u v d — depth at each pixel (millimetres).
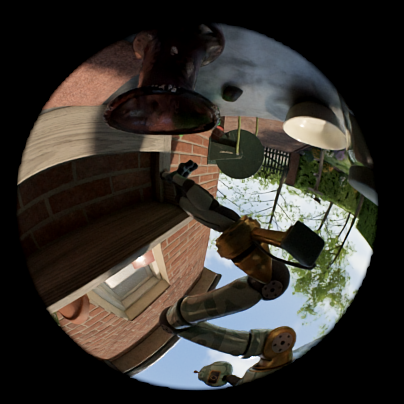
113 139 164
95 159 187
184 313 110
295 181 2846
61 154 70
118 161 252
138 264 225
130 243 190
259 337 67
